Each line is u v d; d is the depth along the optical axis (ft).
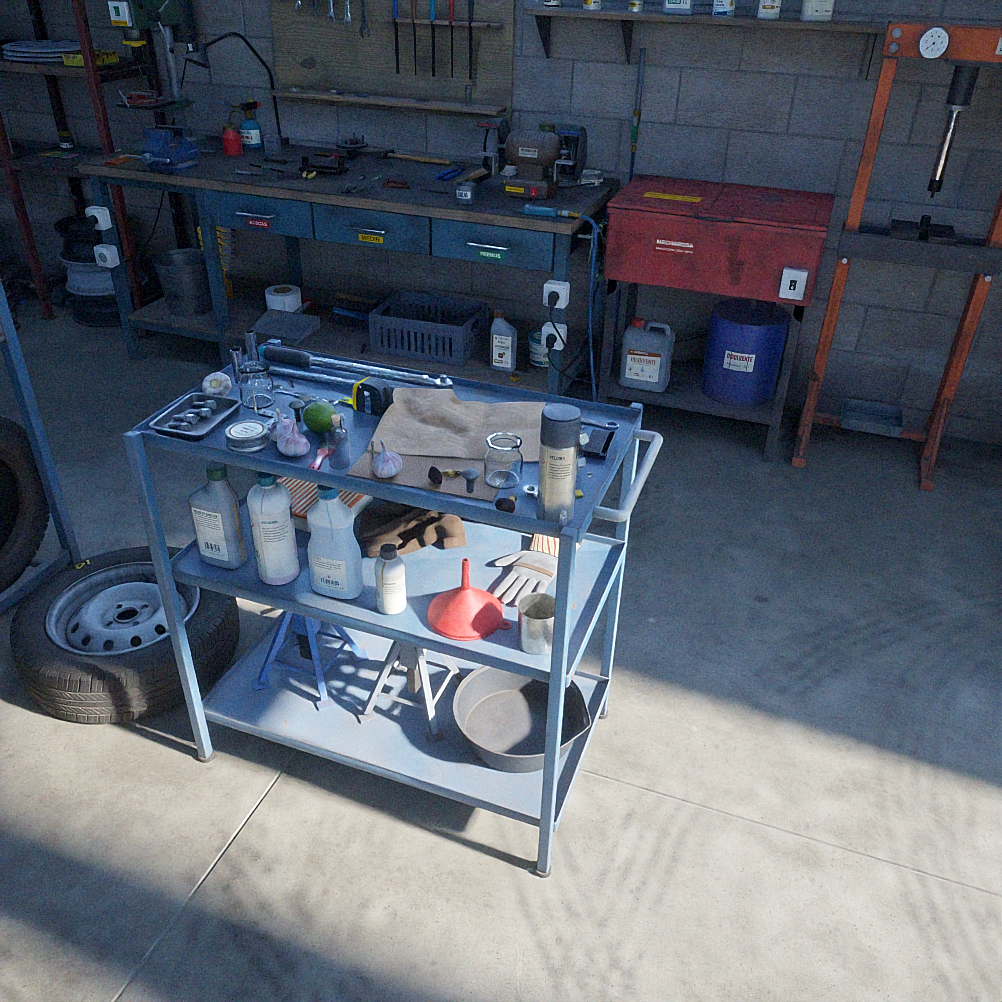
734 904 6.148
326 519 5.682
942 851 6.541
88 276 14.197
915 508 10.461
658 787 6.974
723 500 10.519
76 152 14.009
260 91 12.923
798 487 10.802
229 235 13.840
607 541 6.599
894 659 8.267
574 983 5.664
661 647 8.338
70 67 12.269
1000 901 6.211
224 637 7.772
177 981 5.622
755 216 9.897
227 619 7.821
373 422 5.869
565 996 5.594
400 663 7.347
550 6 10.619
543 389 11.246
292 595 6.040
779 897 6.200
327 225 11.073
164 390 12.655
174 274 12.601
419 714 6.996
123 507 10.124
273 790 6.873
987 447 11.753
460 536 6.539
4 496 8.894
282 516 5.858
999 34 8.739
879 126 9.522
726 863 6.418
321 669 6.996
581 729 6.556
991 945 5.938
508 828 6.628
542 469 4.761
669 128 11.247
